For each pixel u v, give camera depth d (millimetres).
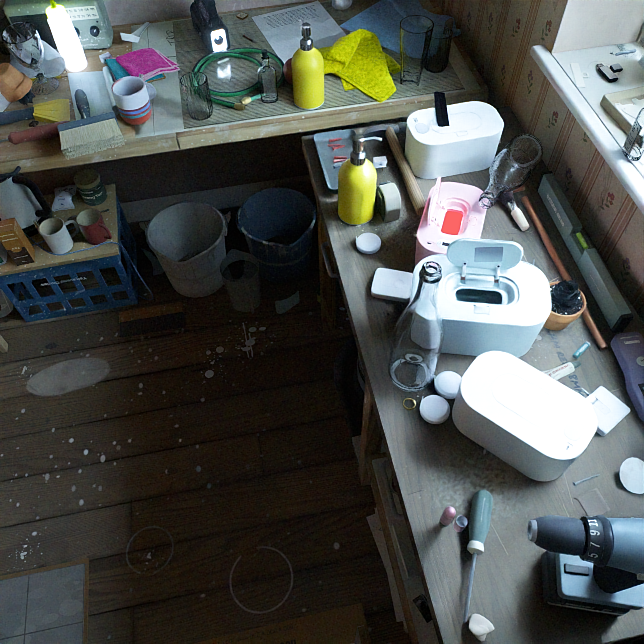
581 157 1268
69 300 2219
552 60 1296
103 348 2095
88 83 1623
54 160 1483
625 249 1174
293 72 1475
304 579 1651
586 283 1204
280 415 1934
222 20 1668
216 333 2120
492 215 1316
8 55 1714
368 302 1190
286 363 2045
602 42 1316
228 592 1637
